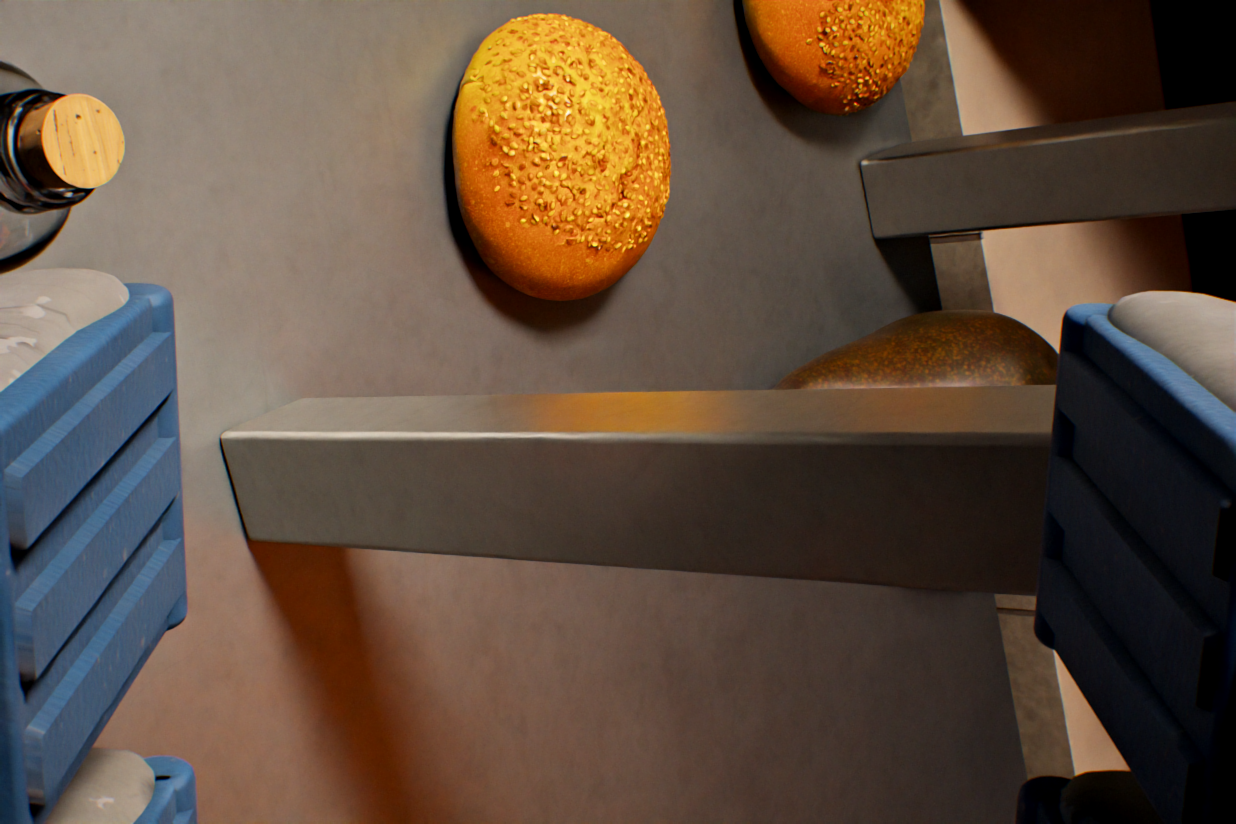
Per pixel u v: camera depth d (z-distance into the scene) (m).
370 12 0.477
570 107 0.482
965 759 0.685
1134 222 0.777
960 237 0.694
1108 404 0.091
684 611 0.568
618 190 0.494
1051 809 0.105
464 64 0.501
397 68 0.484
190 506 0.437
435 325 0.494
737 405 0.352
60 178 0.300
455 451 0.386
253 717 0.451
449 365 0.497
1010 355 0.589
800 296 0.611
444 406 0.412
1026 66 0.713
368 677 0.477
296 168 0.460
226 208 0.445
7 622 0.077
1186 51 1.975
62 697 0.083
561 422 0.372
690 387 0.570
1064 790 0.107
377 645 0.479
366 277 0.476
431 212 0.493
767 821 0.599
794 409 0.340
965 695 0.685
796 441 0.324
